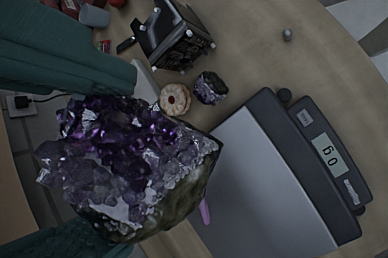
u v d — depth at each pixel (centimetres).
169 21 26.3
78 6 47.9
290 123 24.4
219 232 32.8
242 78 31.2
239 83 31.7
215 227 33.1
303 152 23.8
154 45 28.5
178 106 35.9
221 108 34.3
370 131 21.1
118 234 5.2
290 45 26.0
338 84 23.0
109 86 5.3
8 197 23.9
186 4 33.0
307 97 23.4
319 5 22.3
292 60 26.2
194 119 37.9
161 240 50.0
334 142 21.9
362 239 22.1
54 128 49.9
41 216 34.6
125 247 5.7
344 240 21.0
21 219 23.5
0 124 29.0
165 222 5.8
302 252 24.3
